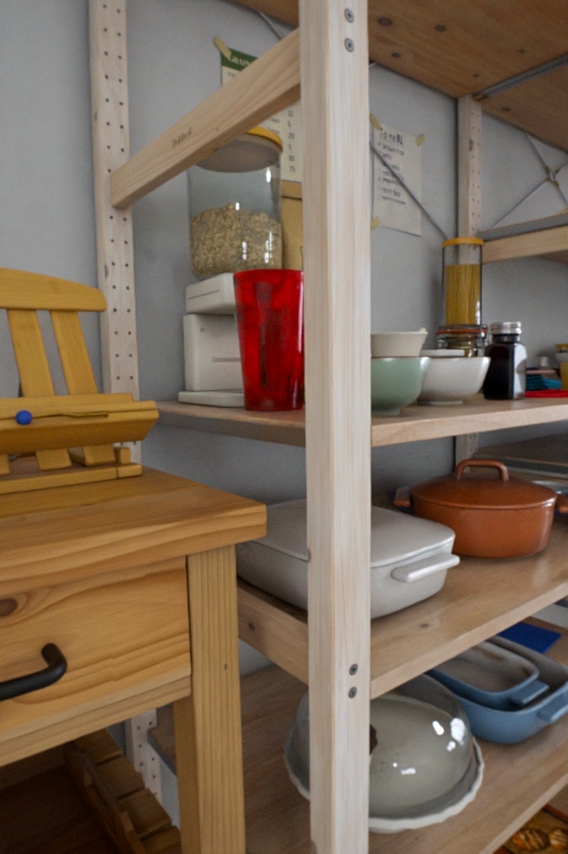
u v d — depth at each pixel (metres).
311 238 0.431
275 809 0.706
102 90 0.756
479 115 1.258
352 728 0.474
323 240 0.420
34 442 0.513
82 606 0.382
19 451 0.519
